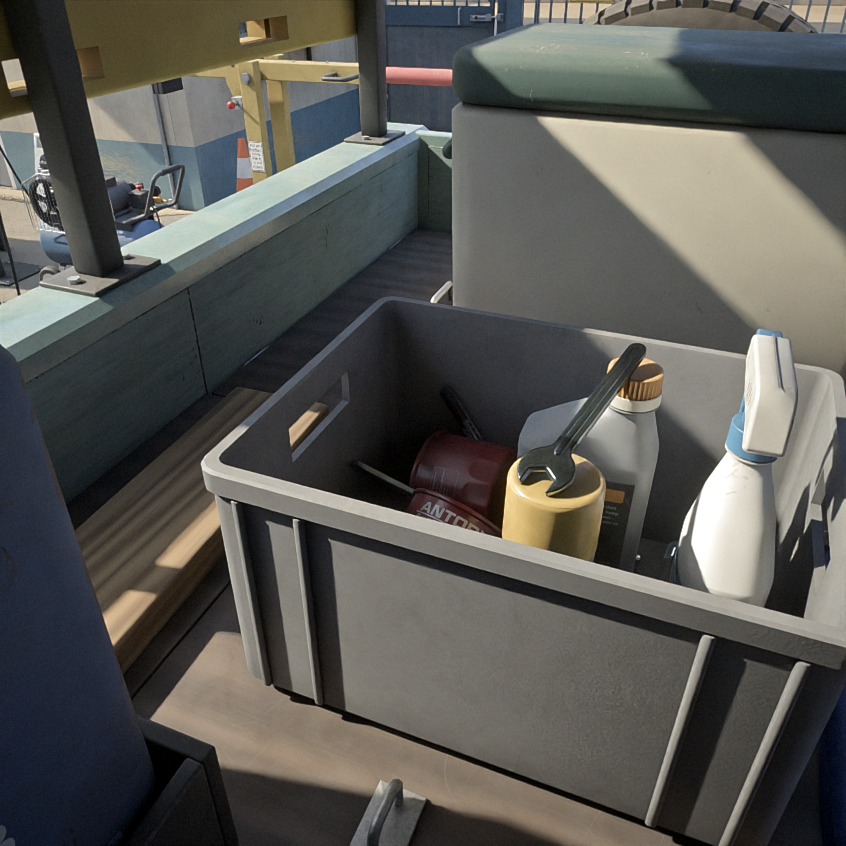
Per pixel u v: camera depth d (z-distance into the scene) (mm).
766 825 456
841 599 410
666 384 640
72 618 328
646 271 934
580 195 915
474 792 527
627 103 841
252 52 1065
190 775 421
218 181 5421
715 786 454
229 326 1008
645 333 979
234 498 480
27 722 316
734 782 446
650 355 632
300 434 840
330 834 502
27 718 315
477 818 511
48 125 749
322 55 6398
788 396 438
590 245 944
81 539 693
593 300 982
